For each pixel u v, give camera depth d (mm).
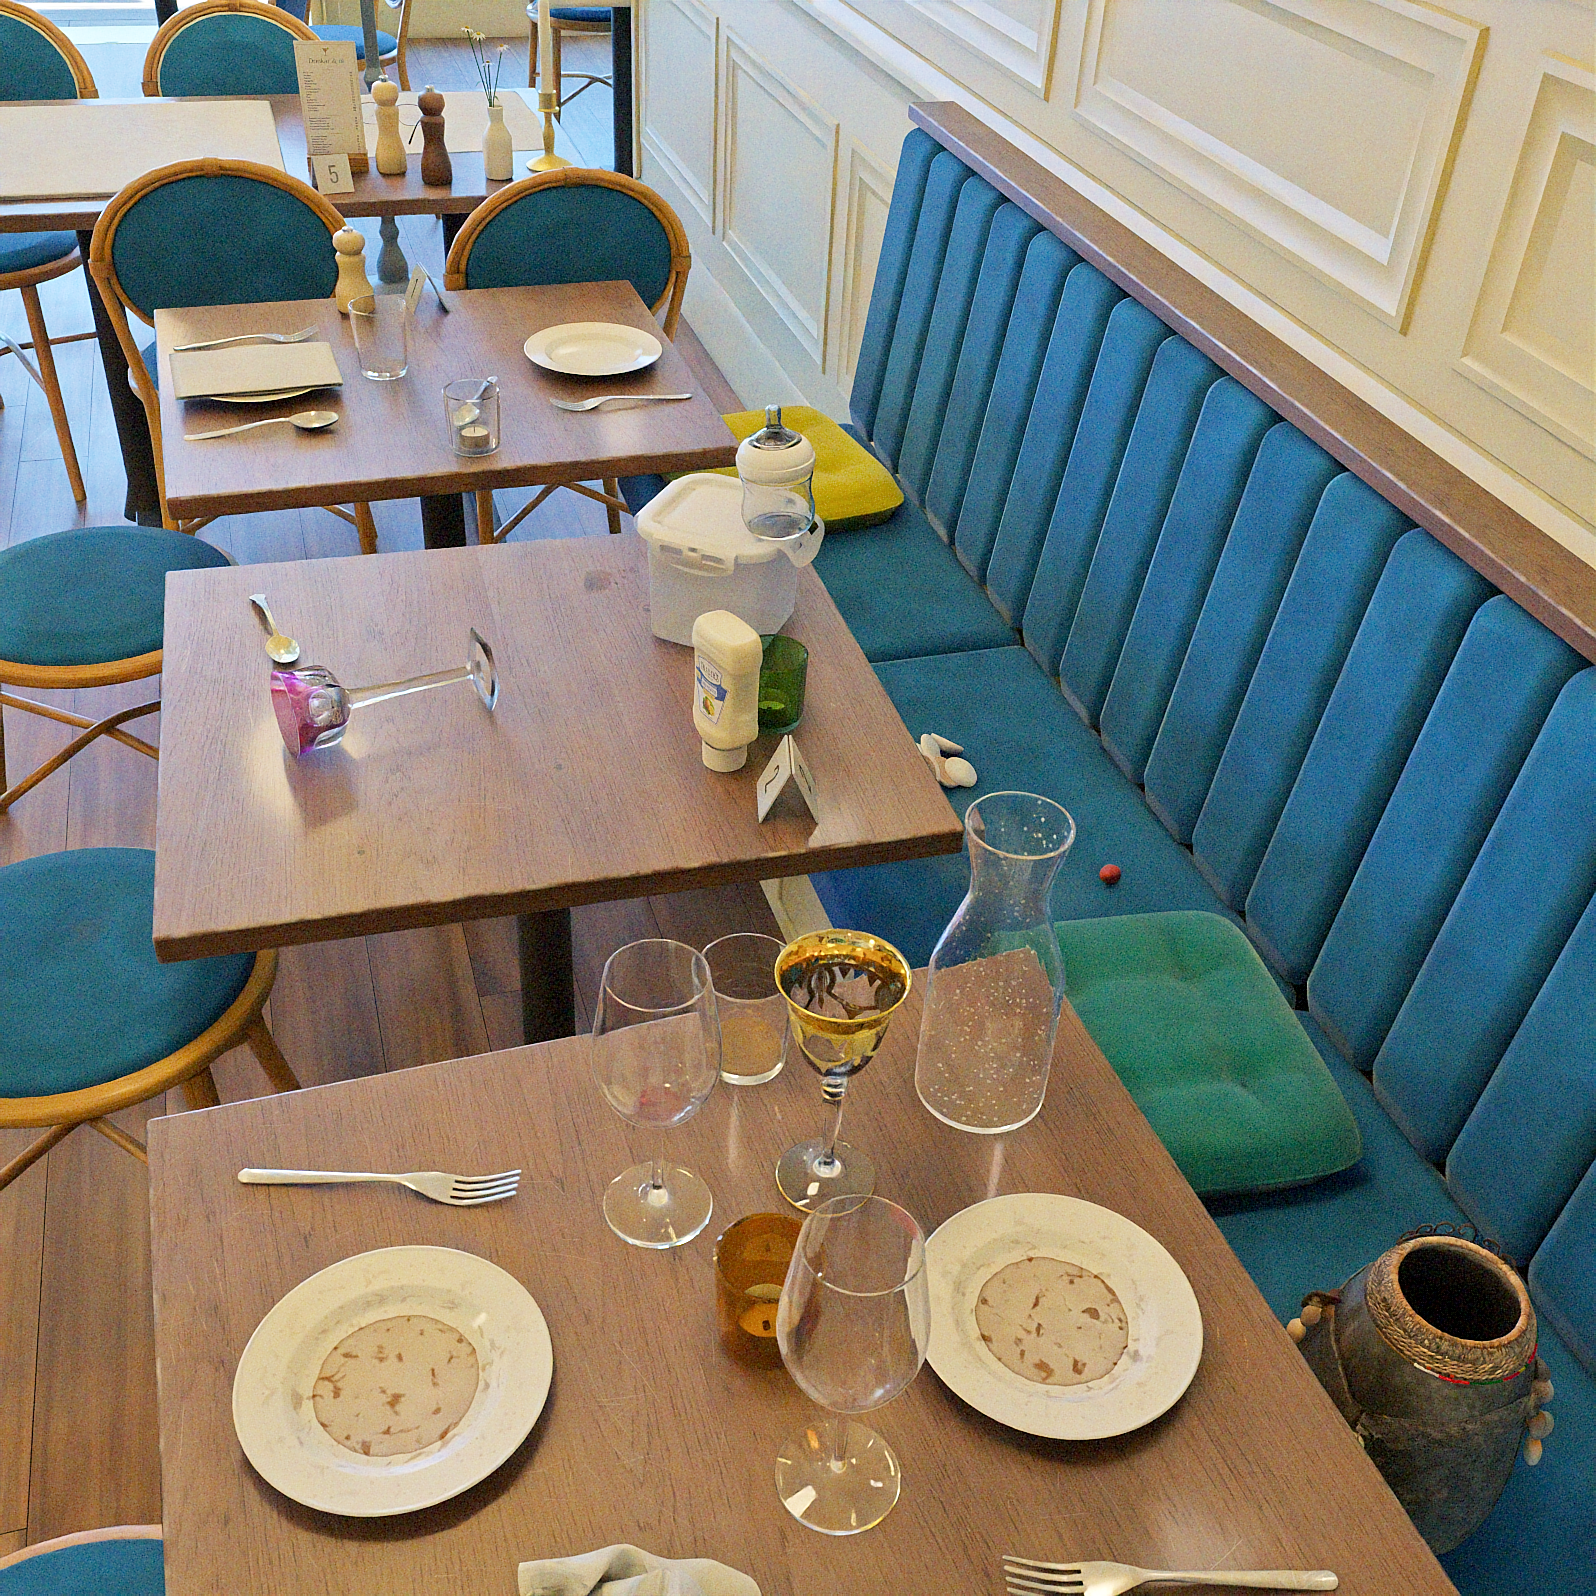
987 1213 1154
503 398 2241
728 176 3958
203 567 2358
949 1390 1062
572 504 3616
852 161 3136
